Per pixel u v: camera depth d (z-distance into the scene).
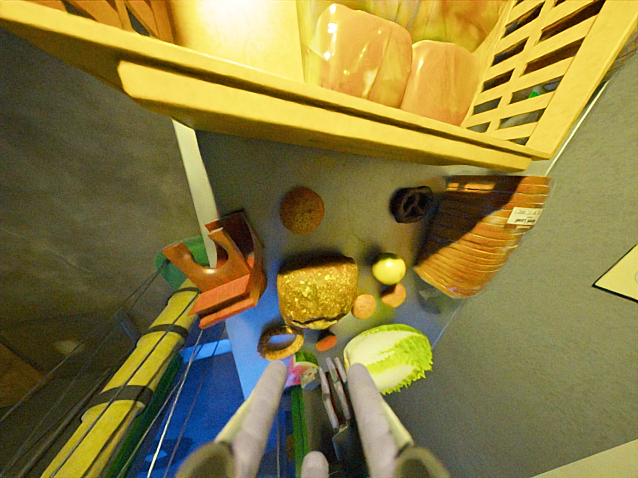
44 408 0.967
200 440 2.068
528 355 0.314
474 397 0.405
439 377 0.493
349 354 0.391
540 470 0.304
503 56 0.230
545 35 0.195
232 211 0.211
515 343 0.331
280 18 0.142
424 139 0.107
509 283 0.337
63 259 0.830
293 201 0.202
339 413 1.072
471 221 0.271
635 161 0.216
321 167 0.223
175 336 0.553
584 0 0.138
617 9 0.123
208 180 0.188
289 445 2.057
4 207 0.690
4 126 0.604
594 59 0.133
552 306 0.285
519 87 0.176
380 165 0.250
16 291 0.826
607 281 0.232
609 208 0.233
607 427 0.240
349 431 0.246
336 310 0.235
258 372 0.388
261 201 0.217
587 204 0.250
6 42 0.535
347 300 0.247
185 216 0.920
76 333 0.936
